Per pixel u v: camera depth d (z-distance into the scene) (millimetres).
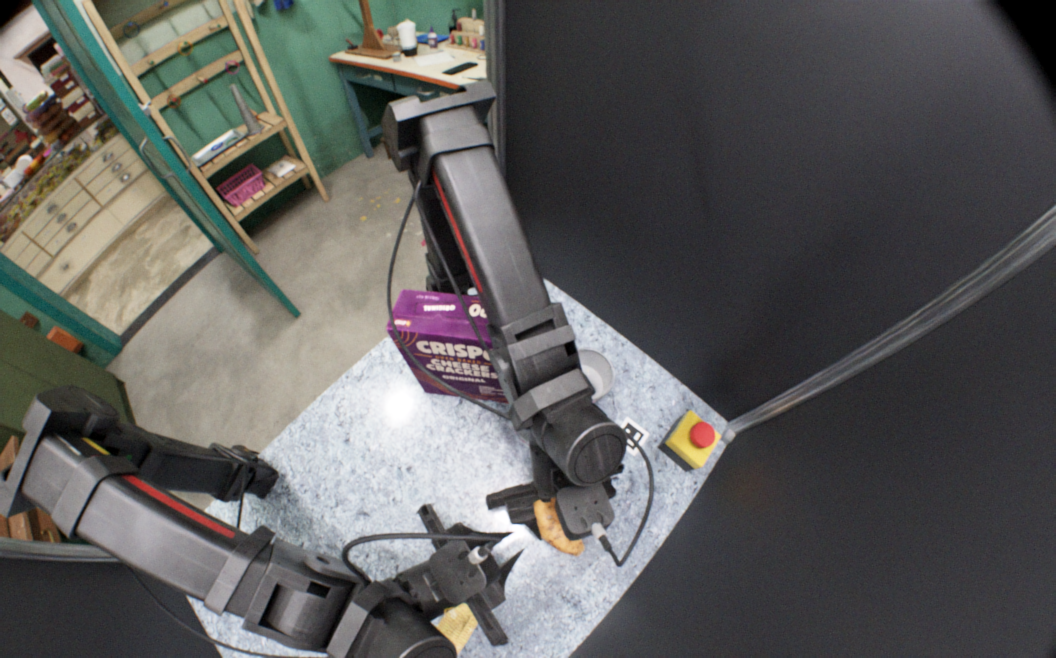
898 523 144
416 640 204
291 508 499
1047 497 54
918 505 136
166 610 197
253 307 1608
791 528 249
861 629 120
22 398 644
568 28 272
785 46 164
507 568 349
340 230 1819
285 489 511
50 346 916
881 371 253
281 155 1705
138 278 1752
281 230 1843
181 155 1075
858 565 155
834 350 319
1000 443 94
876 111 147
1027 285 99
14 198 973
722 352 469
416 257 1719
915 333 215
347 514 500
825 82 162
